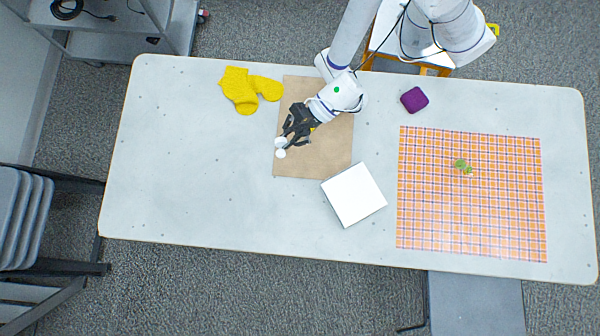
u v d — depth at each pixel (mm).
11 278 2050
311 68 1509
